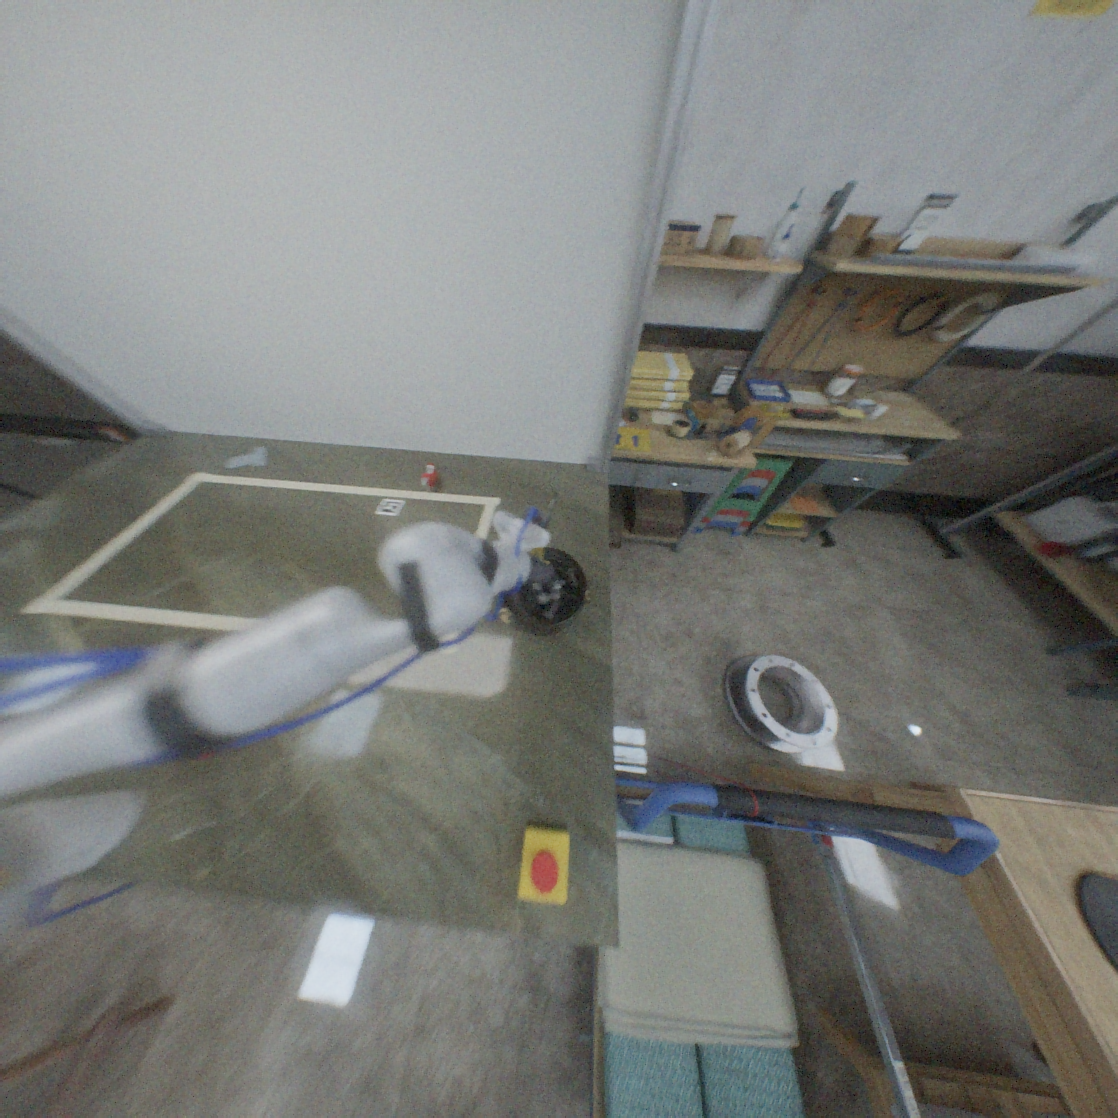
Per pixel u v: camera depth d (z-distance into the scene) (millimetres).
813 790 926
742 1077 683
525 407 824
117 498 832
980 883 573
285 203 525
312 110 439
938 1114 684
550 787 484
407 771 491
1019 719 1370
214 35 396
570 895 415
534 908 407
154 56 413
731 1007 730
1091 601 1459
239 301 664
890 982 921
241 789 472
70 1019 843
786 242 1080
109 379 869
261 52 403
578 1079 810
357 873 422
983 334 1247
